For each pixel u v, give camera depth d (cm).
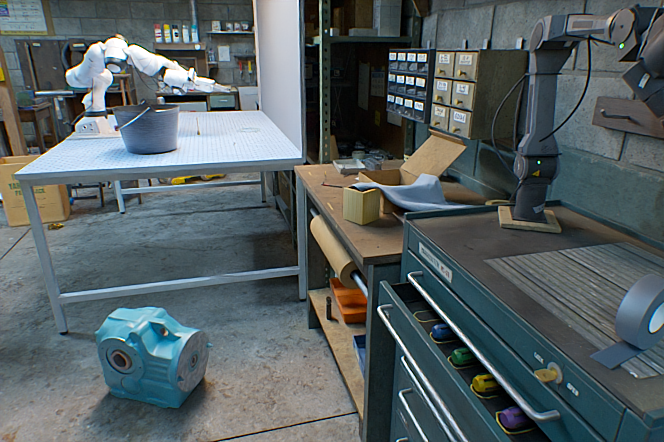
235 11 600.0
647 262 87.1
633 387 54.9
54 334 226.8
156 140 226.8
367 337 132.2
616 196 110.7
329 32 190.8
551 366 63.4
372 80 261.8
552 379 61.7
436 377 84.1
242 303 255.3
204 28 597.3
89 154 229.8
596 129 114.6
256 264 301.5
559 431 63.1
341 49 322.4
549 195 133.3
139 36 581.2
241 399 185.4
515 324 70.9
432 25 191.5
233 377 197.8
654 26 62.5
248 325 235.0
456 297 88.5
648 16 65.7
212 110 636.5
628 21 66.8
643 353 60.9
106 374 183.0
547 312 70.5
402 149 229.2
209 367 203.9
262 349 216.3
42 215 366.5
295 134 247.6
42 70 564.1
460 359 89.1
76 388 191.0
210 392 189.1
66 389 190.4
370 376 134.9
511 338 72.3
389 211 147.1
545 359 64.8
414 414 114.8
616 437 54.0
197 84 266.3
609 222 105.1
